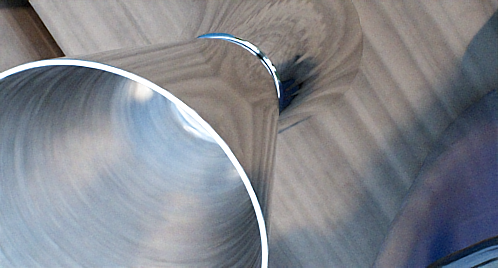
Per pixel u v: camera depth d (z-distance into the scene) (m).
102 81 0.147
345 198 0.208
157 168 0.161
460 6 0.182
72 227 0.144
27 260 0.136
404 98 0.194
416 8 0.185
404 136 0.197
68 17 0.210
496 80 0.186
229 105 0.120
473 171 0.140
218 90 0.122
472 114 0.175
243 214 0.146
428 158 0.178
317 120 0.202
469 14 0.182
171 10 0.202
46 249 0.139
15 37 0.218
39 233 0.140
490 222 0.120
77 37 0.212
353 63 0.189
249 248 0.133
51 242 0.141
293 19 0.171
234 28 0.163
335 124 0.201
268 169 0.124
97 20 0.208
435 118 0.193
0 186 0.134
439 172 0.153
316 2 0.179
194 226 0.151
